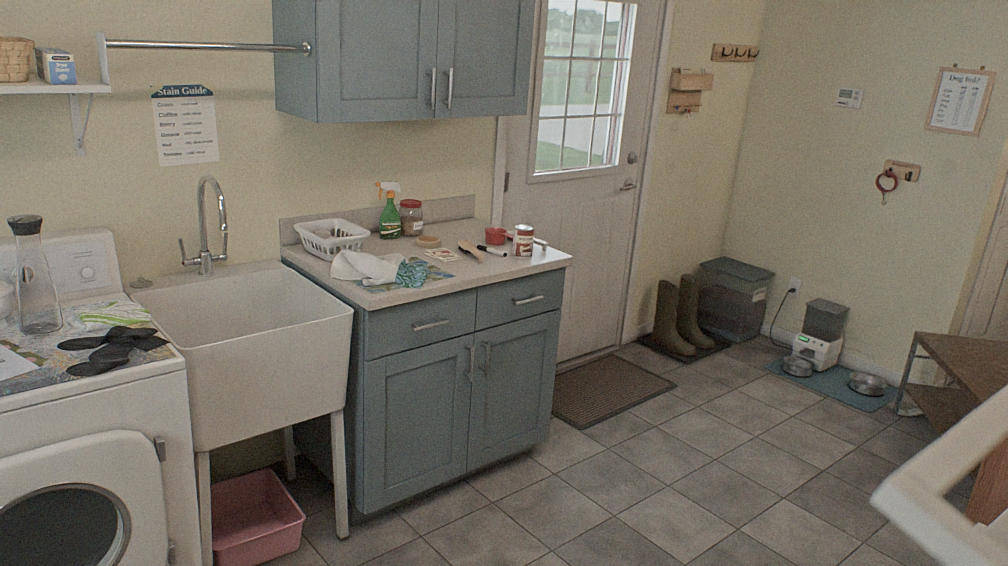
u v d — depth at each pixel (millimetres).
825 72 4045
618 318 4231
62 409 1678
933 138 3695
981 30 3461
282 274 2614
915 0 3649
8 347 1808
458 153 3118
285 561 2471
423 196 3067
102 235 2156
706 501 2947
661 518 2826
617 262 4064
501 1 2640
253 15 2402
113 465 1753
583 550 2625
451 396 2669
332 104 2328
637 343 4345
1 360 1743
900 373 4014
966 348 3470
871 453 3376
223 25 2352
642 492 2973
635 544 2675
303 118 2395
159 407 1826
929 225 3779
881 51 3809
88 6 2100
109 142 2240
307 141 2658
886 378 4069
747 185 4523
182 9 2260
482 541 2632
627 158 3850
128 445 1763
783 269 4438
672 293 4202
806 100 4152
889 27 3760
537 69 3249
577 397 3664
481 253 2670
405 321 2413
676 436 3396
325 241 2508
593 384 3811
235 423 2146
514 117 3262
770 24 4235
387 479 2587
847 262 4135
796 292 4394
